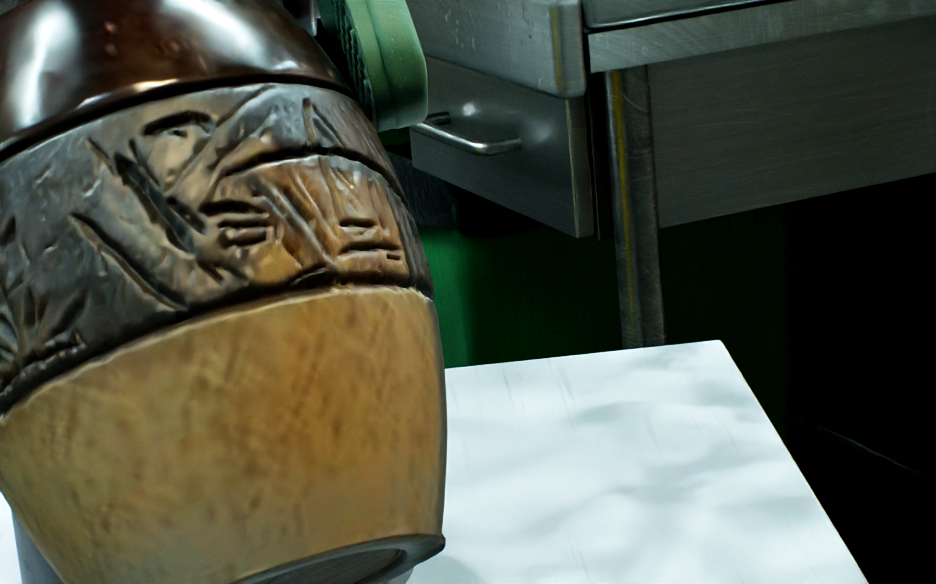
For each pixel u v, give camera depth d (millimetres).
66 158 398
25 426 400
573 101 1937
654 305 1953
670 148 1983
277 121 407
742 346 2524
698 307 2487
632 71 1898
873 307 2898
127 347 391
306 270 398
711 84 1986
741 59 1993
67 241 395
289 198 402
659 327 1961
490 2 1915
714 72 1985
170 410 389
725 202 2017
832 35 2024
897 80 2061
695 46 1869
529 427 1113
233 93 406
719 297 2496
